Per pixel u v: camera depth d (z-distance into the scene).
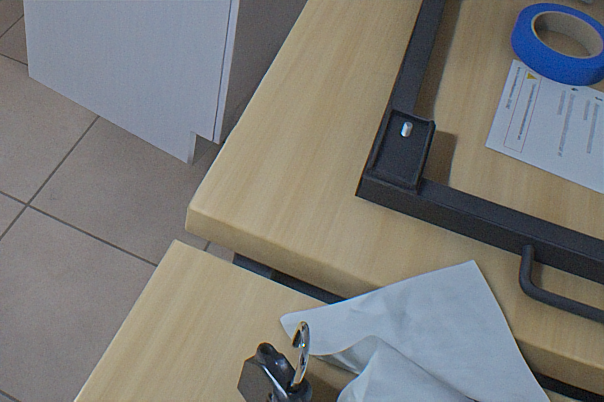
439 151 0.683
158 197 1.746
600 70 0.735
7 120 1.946
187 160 1.819
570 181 0.646
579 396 0.581
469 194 0.610
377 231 0.615
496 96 0.738
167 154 1.850
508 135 0.694
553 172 0.655
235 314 0.580
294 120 0.719
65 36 1.886
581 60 0.739
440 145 0.688
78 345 1.453
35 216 1.706
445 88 0.749
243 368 0.510
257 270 0.690
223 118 1.673
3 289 1.555
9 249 1.635
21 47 2.174
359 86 0.755
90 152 1.858
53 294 1.546
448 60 0.783
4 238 1.658
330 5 0.861
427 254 0.594
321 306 0.583
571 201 0.628
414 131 0.665
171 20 1.623
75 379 1.395
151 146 1.871
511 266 0.579
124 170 1.811
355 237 0.611
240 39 1.568
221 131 1.697
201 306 0.586
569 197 0.631
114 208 1.722
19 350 1.444
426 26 0.789
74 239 1.655
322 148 0.690
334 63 0.783
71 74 1.948
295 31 0.825
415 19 0.839
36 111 1.971
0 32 2.228
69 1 1.810
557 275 0.568
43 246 1.641
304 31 0.825
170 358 0.551
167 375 0.541
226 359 0.550
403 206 0.623
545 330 0.530
